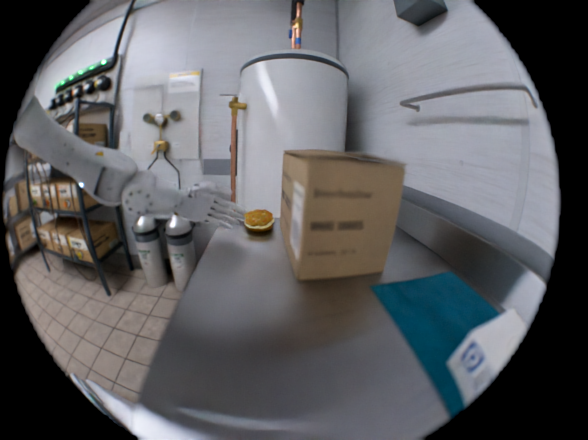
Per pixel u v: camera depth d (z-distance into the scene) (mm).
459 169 410
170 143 1334
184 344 204
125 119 1259
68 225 1182
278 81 736
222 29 1141
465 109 359
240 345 218
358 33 895
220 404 133
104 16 864
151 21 1029
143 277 1501
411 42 503
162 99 1213
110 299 1138
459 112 383
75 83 1015
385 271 389
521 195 216
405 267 399
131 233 1519
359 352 206
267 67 734
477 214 346
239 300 302
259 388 160
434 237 463
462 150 394
